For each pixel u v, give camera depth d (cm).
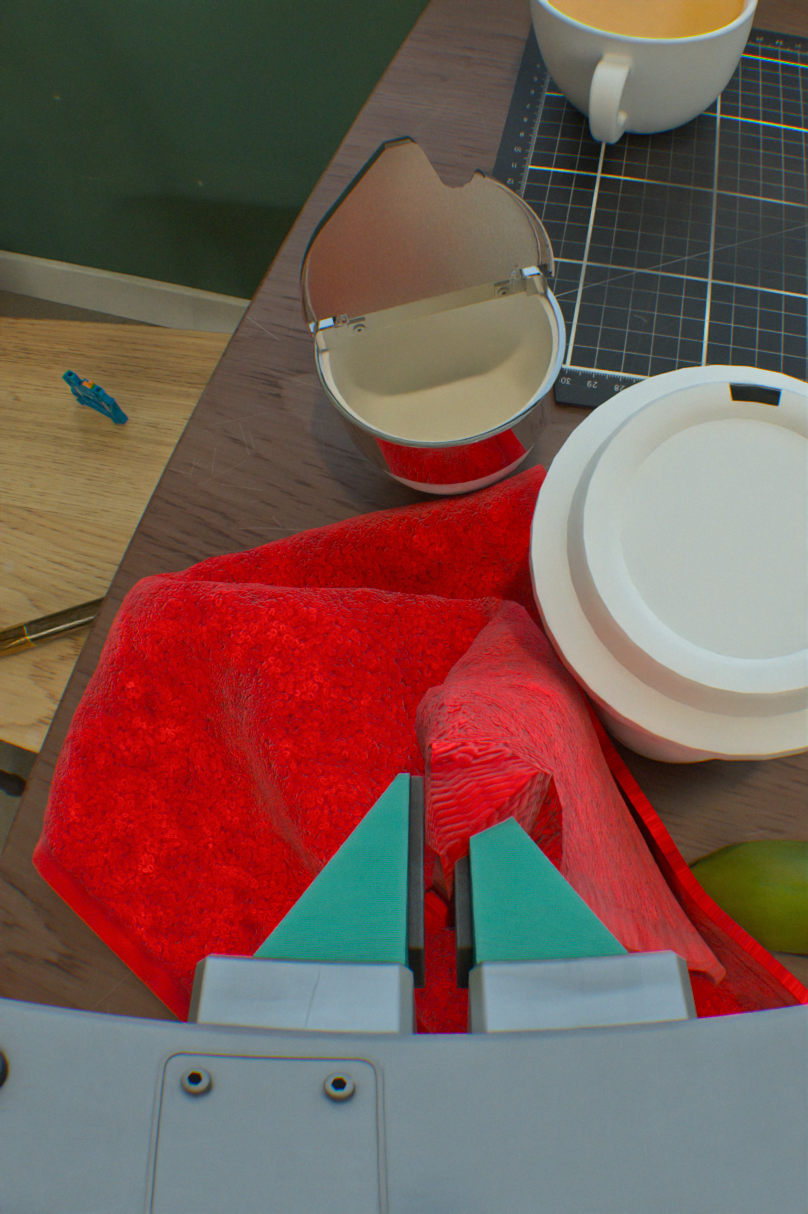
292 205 98.1
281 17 73.6
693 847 29.1
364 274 28.0
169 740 29.6
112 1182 6.2
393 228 27.2
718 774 30.0
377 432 28.3
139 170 99.8
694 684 19.3
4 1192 5.9
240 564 33.0
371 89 79.1
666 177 39.9
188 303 121.7
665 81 35.6
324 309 28.4
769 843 25.5
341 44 74.9
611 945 10.7
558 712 19.3
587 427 22.8
